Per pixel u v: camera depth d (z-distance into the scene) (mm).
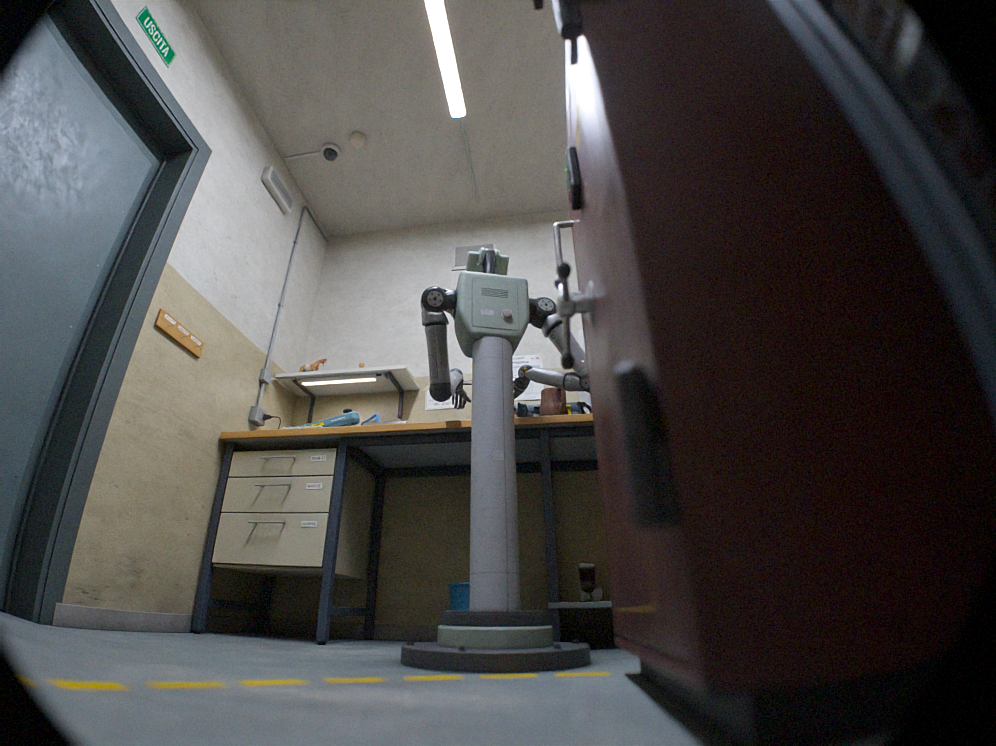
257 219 2731
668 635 526
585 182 1102
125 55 1736
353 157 3034
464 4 2213
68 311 1654
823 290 553
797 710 394
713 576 437
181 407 2046
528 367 2065
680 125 716
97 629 1474
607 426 1010
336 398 3016
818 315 539
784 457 475
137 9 1769
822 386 501
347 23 2283
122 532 1663
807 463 468
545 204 3393
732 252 597
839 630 395
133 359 1793
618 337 784
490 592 1356
